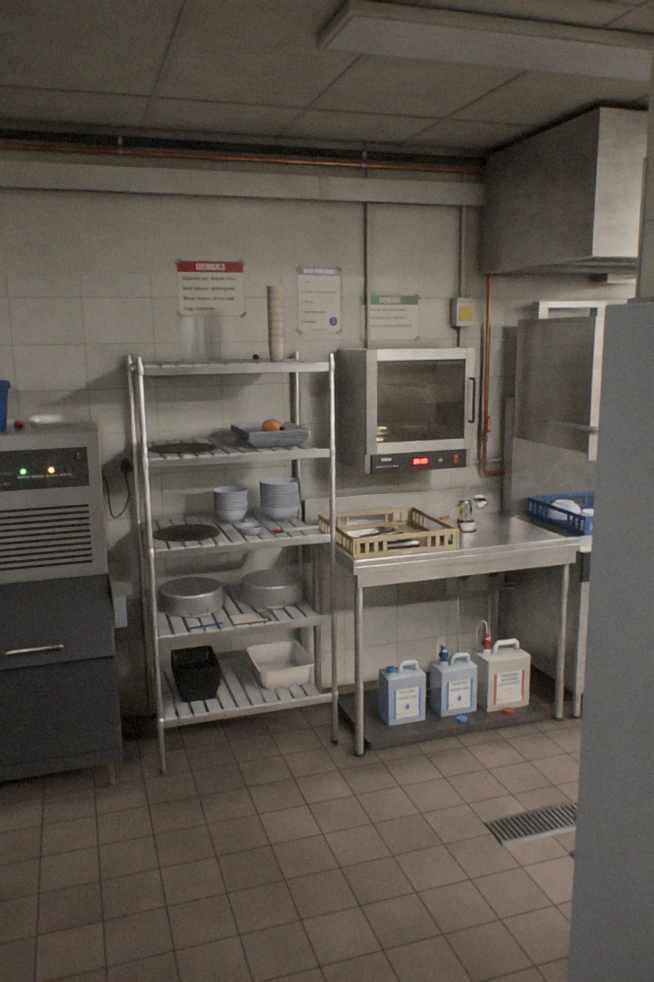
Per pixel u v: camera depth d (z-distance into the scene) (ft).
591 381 11.319
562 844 9.441
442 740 11.889
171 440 11.929
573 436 11.820
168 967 7.676
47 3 6.944
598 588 1.969
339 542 11.892
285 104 10.073
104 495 11.947
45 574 10.548
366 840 9.563
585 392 11.469
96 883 8.871
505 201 12.228
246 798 10.463
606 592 1.940
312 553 12.861
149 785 10.796
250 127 11.163
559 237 10.980
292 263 12.172
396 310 12.817
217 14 7.229
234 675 12.308
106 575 10.718
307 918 8.297
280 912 8.388
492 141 12.163
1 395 10.398
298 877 8.926
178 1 6.938
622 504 1.859
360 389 11.811
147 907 8.487
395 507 13.325
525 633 13.517
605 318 1.869
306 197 11.890
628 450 1.825
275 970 7.623
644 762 1.851
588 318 11.281
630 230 10.432
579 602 11.977
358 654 11.146
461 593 14.183
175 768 11.213
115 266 11.400
